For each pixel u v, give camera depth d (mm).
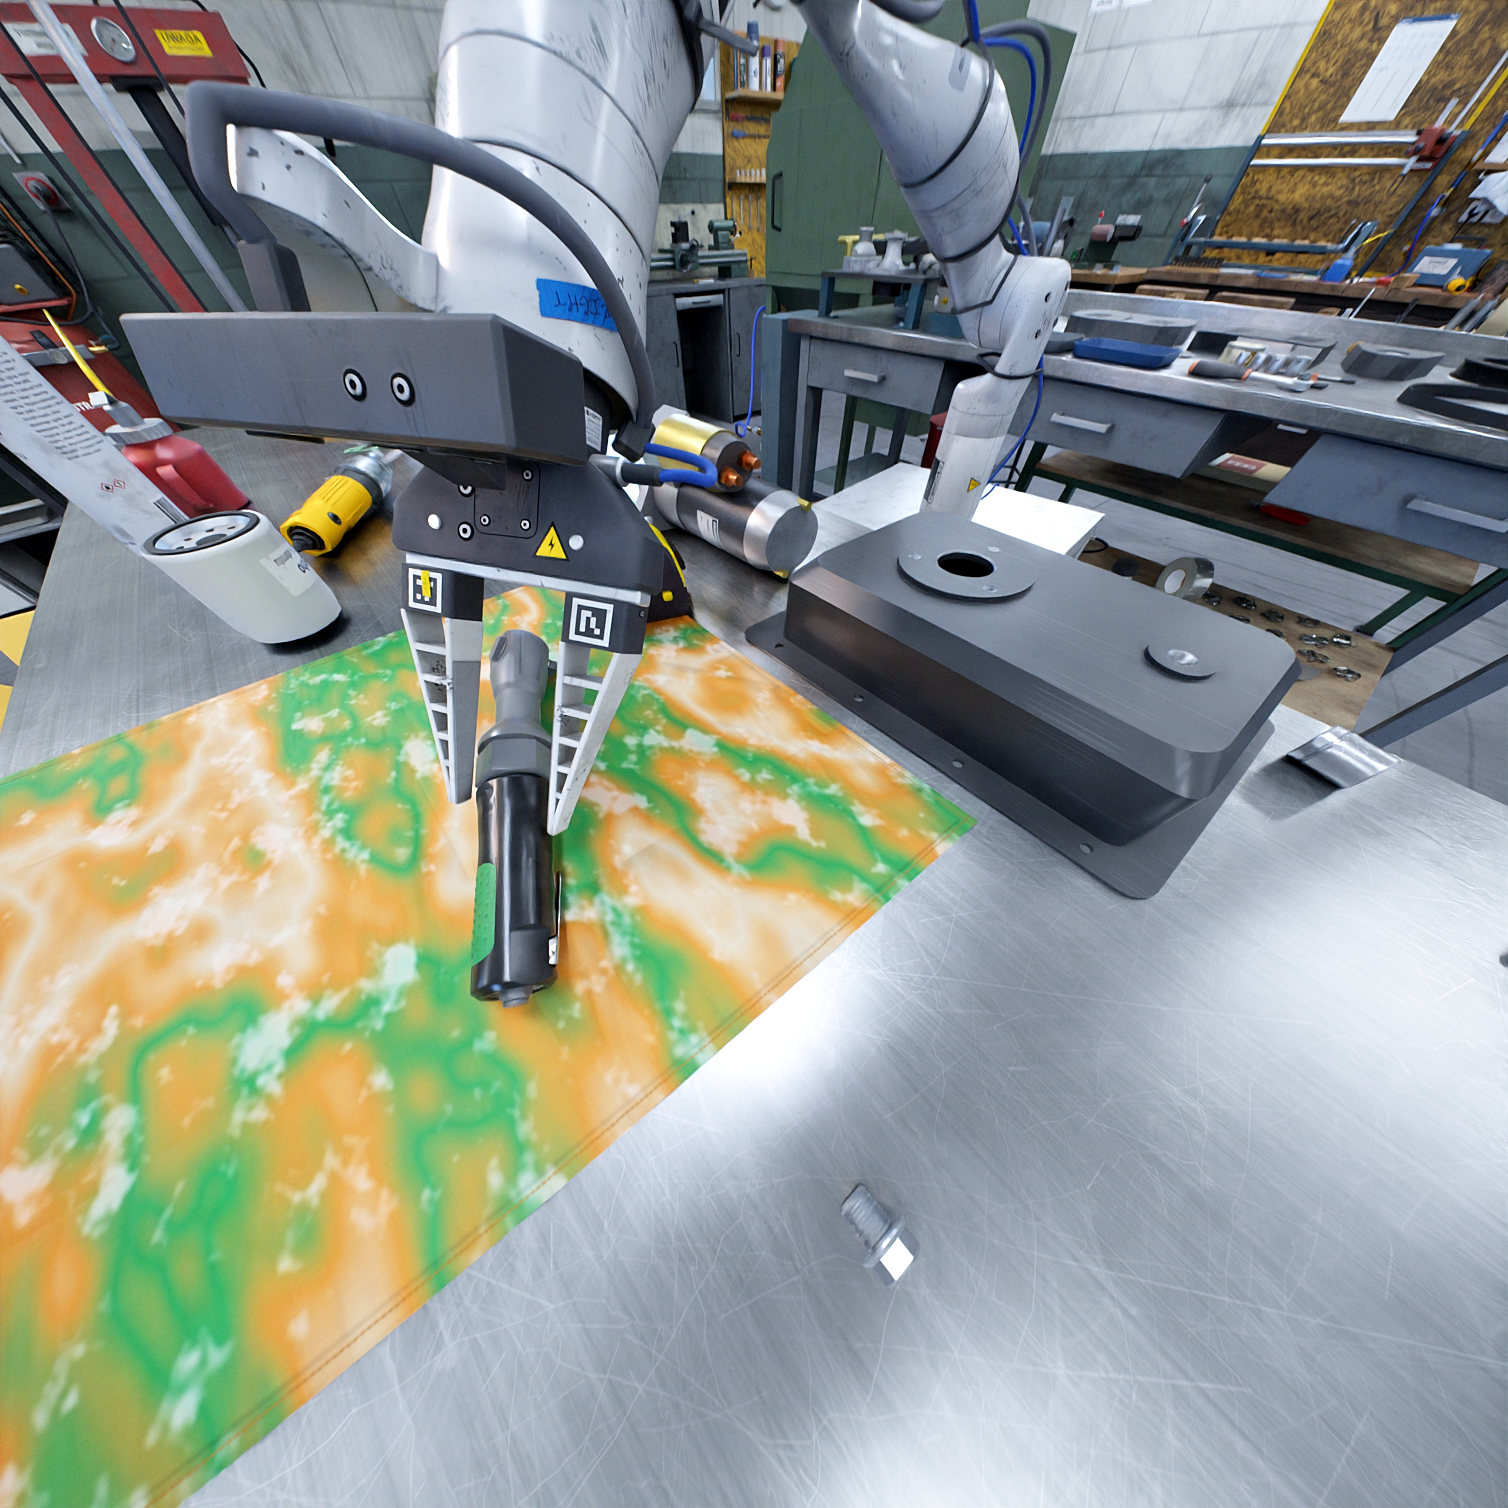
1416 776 262
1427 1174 152
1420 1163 154
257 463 634
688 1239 147
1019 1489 114
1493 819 242
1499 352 885
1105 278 2415
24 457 369
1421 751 1303
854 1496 114
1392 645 1288
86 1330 131
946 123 346
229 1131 164
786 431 1686
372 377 100
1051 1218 149
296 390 107
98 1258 142
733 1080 175
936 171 371
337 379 103
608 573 169
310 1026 187
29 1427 118
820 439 3095
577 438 117
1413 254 2040
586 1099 171
